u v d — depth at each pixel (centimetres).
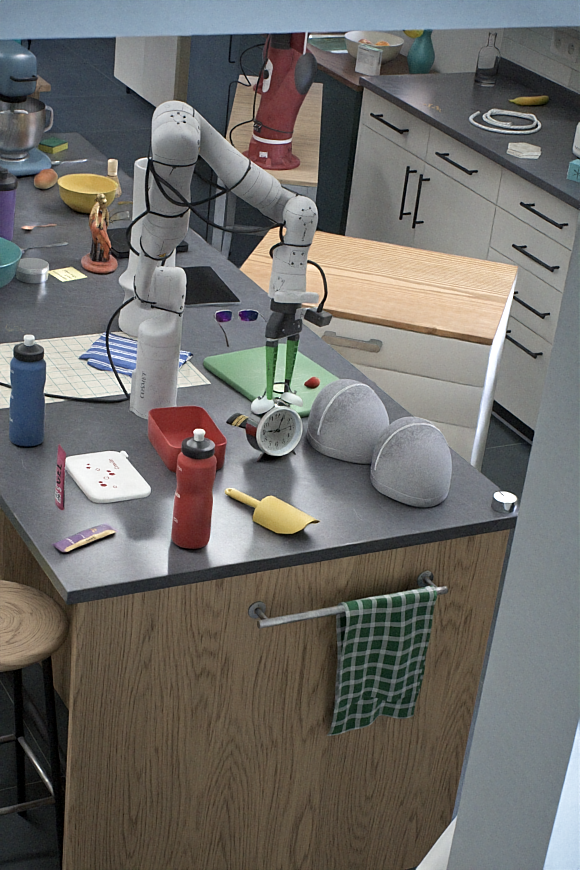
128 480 332.4
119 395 367.6
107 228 458.6
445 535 329.6
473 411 461.6
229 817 345.3
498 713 136.1
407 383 462.6
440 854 214.3
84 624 302.8
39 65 945.0
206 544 313.6
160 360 351.3
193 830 342.6
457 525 330.0
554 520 124.9
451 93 614.7
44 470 334.5
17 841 375.8
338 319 458.7
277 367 383.9
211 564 308.7
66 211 467.5
